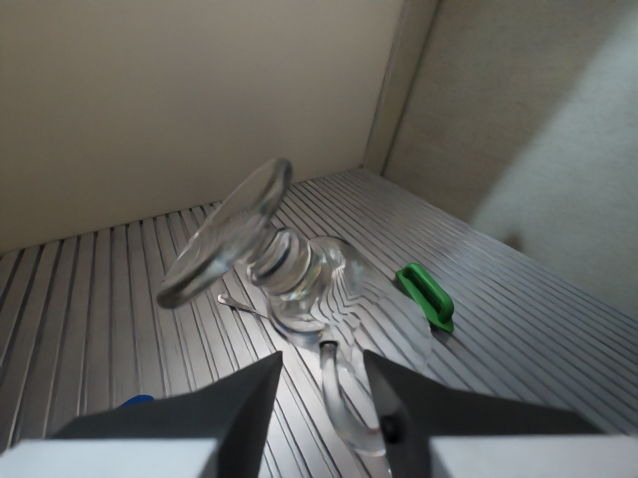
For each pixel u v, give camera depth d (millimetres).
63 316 368
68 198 462
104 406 285
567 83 764
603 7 657
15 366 307
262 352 358
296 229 621
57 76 359
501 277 562
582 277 911
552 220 924
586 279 903
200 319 391
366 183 915
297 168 809
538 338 435
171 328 371
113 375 321
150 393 301
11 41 316
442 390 54
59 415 274
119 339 349
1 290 390
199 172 598
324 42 591
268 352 359
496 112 947
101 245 496
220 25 443
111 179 487
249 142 633
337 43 614
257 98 573
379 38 687
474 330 432
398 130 1357
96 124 421
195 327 377
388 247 612
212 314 399
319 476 258
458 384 353
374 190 872
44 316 371
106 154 456
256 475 56
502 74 889
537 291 535
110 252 487
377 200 809
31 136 381
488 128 990
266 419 67
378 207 770
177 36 416
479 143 1038
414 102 1216
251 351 368
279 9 487
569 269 935
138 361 338
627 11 629
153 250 502
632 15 625
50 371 307
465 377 362
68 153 421
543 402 345
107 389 299
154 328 370
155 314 398
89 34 354
